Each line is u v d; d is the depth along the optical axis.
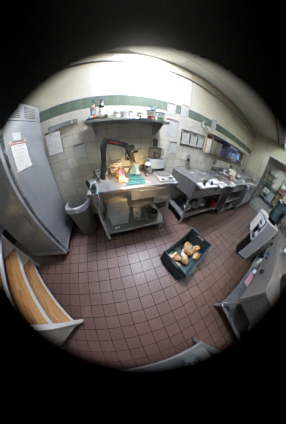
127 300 0.807
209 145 1.349
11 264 0.332
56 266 0.952
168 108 0.882
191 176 1.306
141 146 1.187
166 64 0.362
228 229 1.617
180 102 0.829
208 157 1.611
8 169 0.244
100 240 1.419
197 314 0.620
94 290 0.844
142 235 1.543
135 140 1.108
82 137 0.856
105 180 1.008
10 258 0.368
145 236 1.530
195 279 0.980
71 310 0.569
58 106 0.461
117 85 0.542
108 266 1.118
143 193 1.018
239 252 1.115
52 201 0.921
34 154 0.526
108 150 1.088
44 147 0.671
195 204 1.817
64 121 0.627
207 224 1.742
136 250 1.335
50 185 0.887
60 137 0.705
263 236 0.718
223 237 1.472
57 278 0.826
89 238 1.425
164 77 0.532
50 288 0.680
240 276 0.848
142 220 1.461
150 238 1.504
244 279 0.668
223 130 1.229
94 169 1.183
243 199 1.810
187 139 1.261
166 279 1.017
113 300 0.789
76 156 0.974
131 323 0.595
